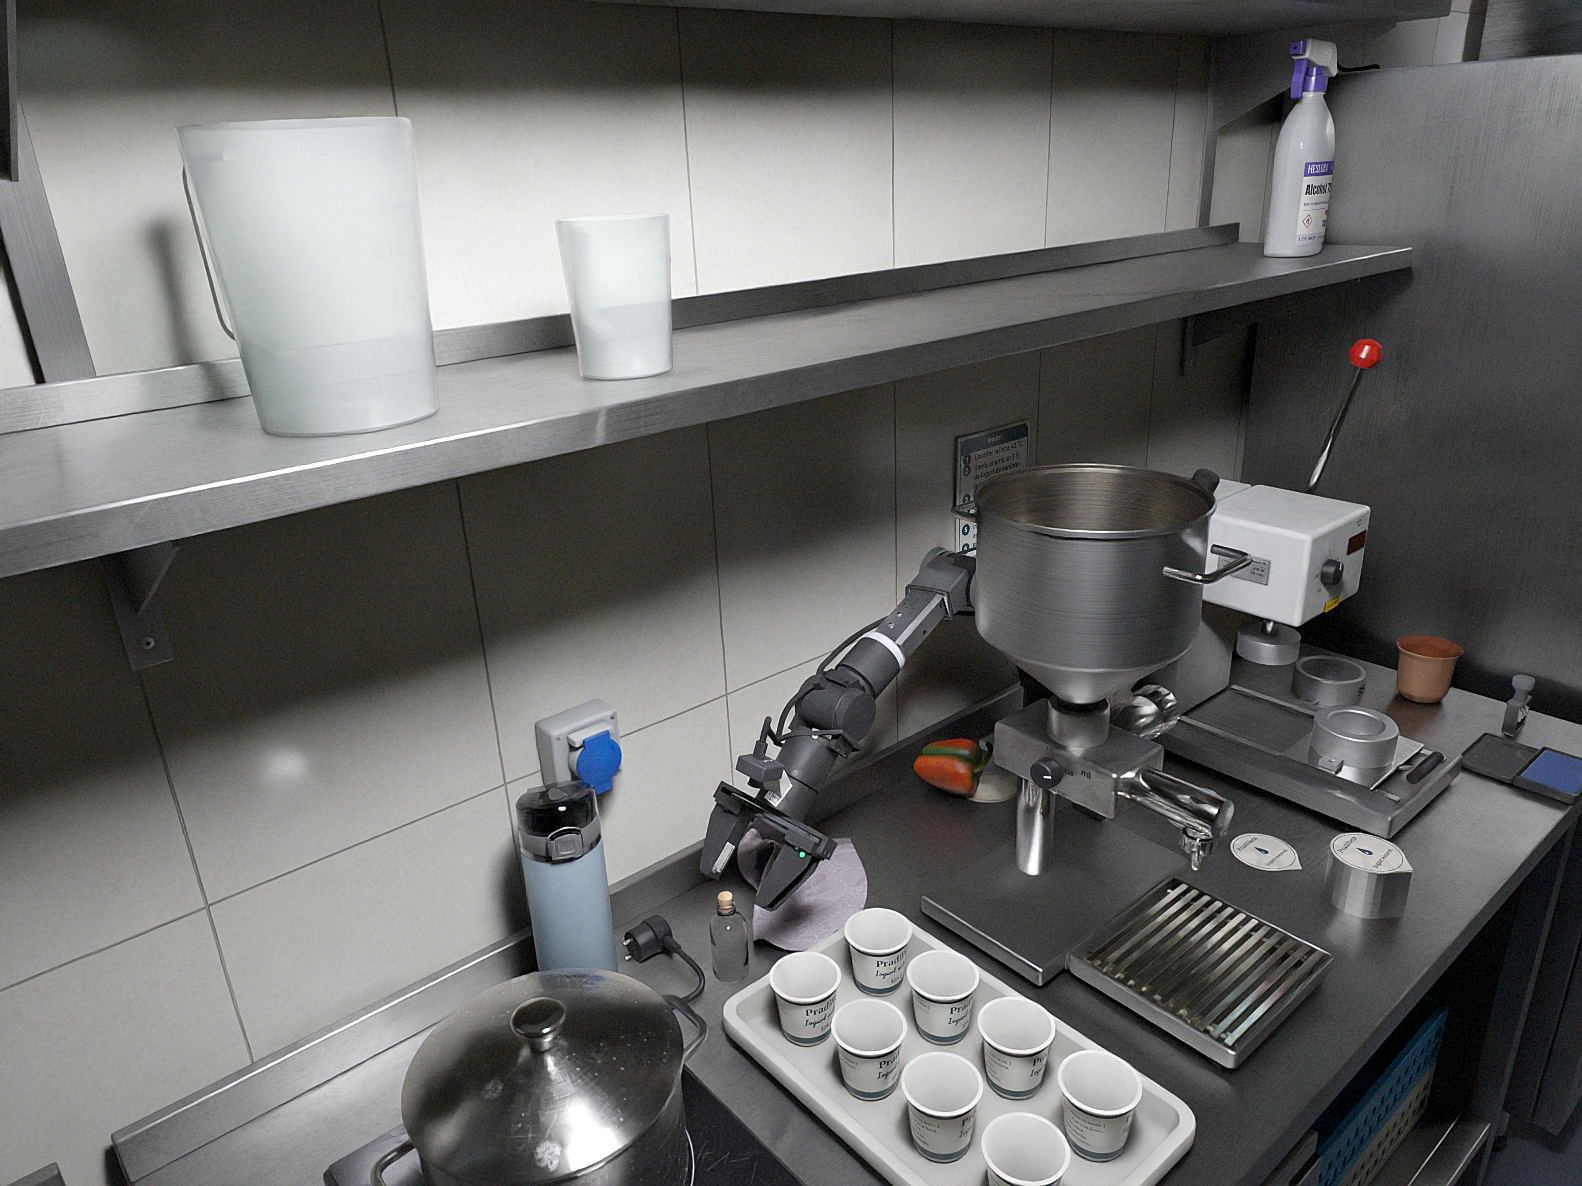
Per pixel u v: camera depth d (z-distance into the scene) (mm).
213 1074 1013
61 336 779
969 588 1287
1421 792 1372
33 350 784
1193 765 1527
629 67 1024
